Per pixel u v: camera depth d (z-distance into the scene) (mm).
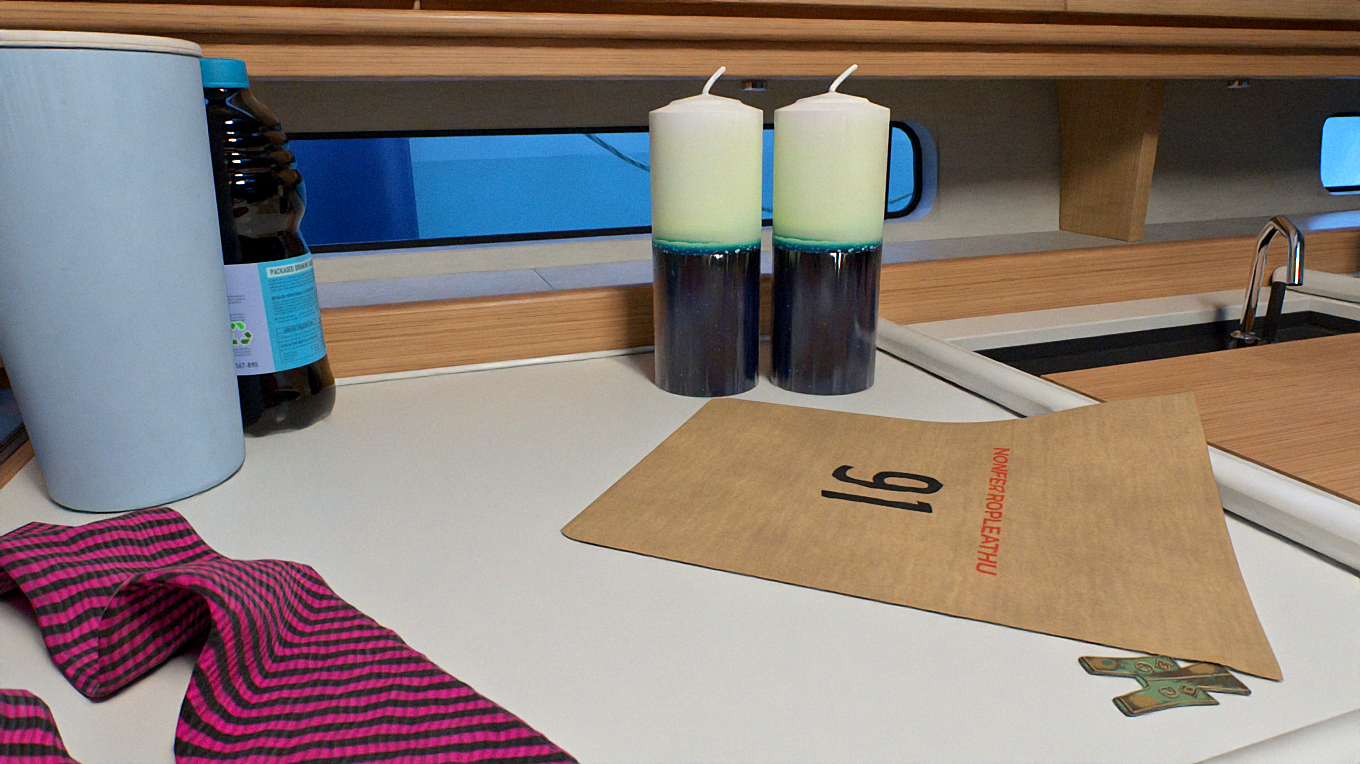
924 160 934
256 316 375
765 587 265
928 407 421
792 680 221
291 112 713
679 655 232
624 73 574
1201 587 259
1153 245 643
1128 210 882
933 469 346
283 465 362
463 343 486
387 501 327
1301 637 236
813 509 313
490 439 387
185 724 192
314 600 251
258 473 354
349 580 272
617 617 250
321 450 377
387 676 219
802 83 861
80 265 286
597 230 833
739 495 325
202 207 316
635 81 806
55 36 264
